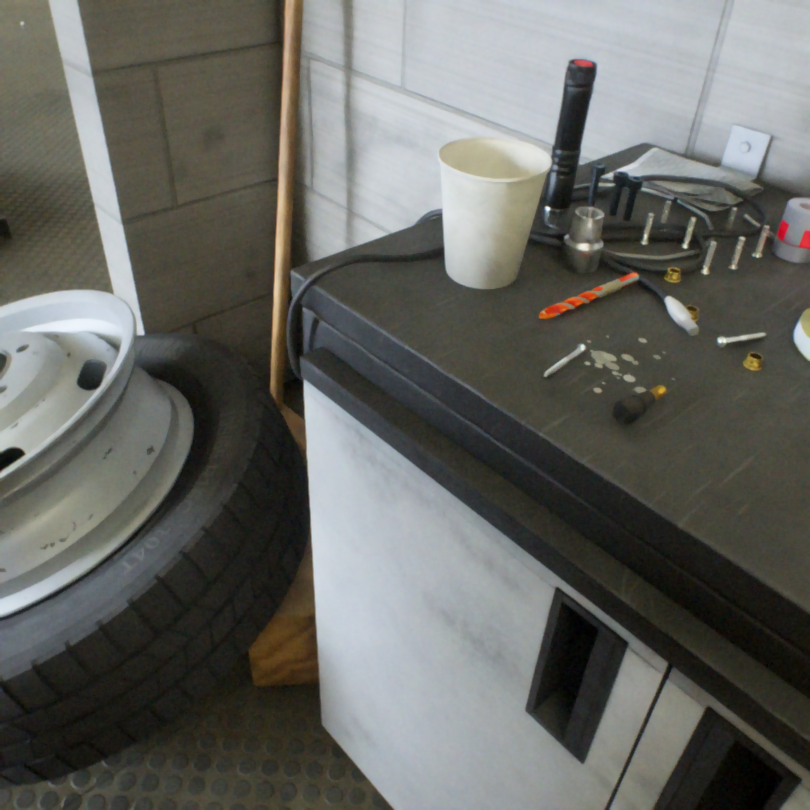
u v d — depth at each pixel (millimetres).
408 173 1156
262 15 1218
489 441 492
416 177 1146
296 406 1600
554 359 506
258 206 1390
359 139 1209
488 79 974
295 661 1065
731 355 519
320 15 1162
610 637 476
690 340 532
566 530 461
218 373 1082
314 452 688
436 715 717
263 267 1466
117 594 810
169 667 855
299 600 1019
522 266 605
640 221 681
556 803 614
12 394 867
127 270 1292
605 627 476
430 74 1044
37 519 846
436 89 1046
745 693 382
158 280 1323
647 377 495
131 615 803
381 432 544
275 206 1416
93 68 1084
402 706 769
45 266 2006
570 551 448
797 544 387
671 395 481
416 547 618
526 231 554
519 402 468
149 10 1098
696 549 392
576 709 536
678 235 650
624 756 519
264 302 1510
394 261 587
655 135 835
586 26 844
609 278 596
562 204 644
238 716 1062
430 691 706
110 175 1182
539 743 596
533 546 464
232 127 1277
